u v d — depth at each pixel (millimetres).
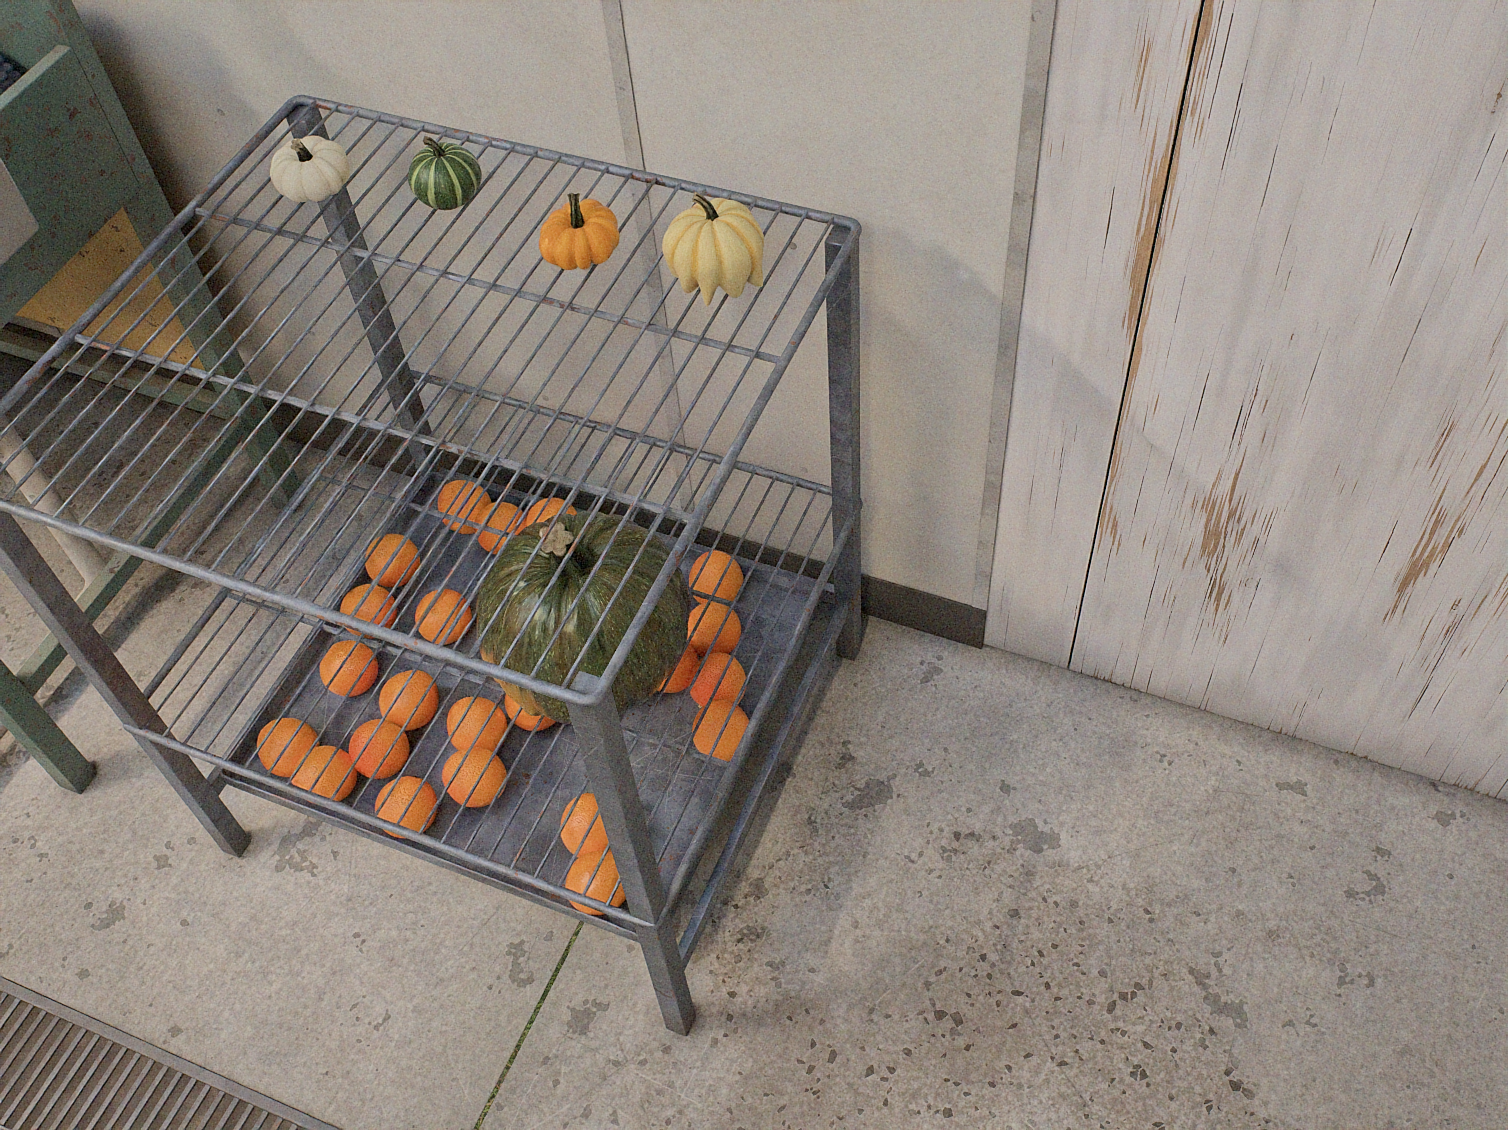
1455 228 1370
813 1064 1847
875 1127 1796
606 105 1665
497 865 1648
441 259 1996
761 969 1925
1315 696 1982
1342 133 1341
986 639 2183
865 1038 1862
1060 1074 1822
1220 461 1717
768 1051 1860
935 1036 1859
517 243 1909
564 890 1625
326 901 2018
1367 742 2014
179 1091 1871
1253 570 1838
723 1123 1810
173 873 2057
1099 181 1484
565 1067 1862
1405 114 1304
